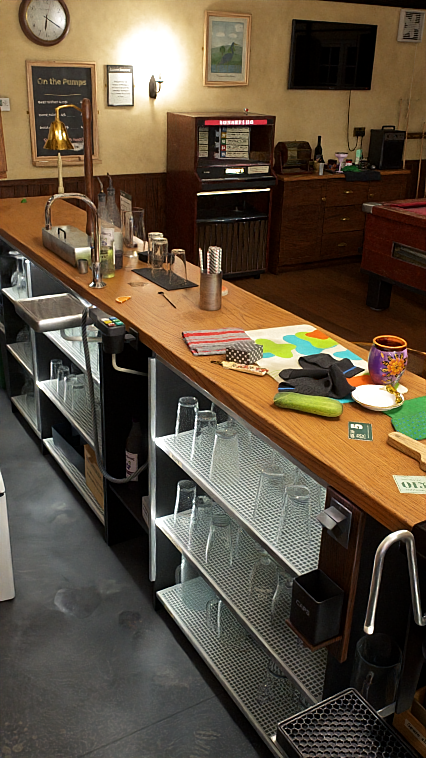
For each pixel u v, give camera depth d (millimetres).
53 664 2368
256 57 6375
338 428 1653
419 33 7140
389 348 1801
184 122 5880
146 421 2816
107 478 2687
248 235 6360
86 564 2838
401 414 1722
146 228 6436
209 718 2193
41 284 3269
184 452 2230
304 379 1862
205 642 2343
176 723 2172
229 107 6418
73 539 2982
